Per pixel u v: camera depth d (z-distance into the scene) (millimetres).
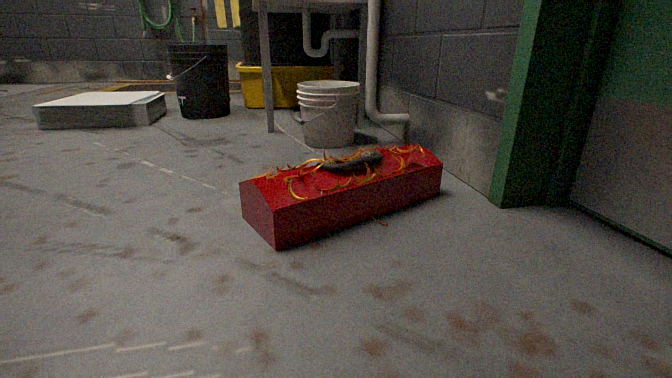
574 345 469
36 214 815
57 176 1046
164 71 3597
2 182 999
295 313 521
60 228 755
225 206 861
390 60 1502
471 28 927
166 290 568
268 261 645
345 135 1339
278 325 499
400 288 576
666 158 647
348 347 463
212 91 1801
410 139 1361
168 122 1761
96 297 551
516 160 812
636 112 692
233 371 429
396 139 1473
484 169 918
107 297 552
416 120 1296
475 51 918
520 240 719
